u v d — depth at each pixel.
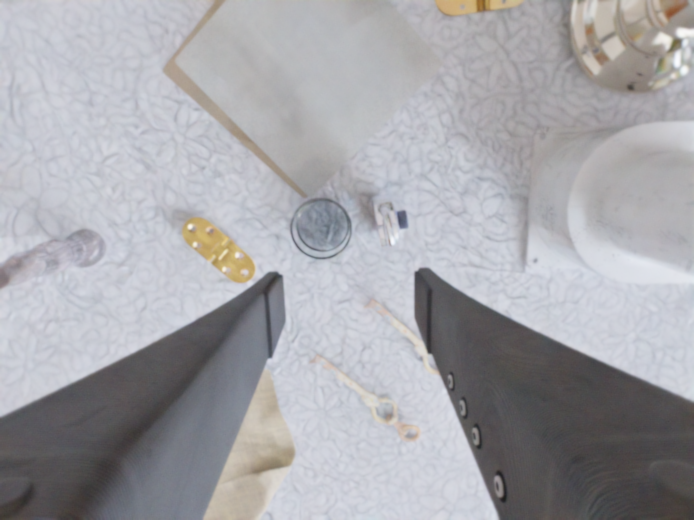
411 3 0.369
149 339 0.431
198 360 0.061
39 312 0.425
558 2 0.370
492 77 0.382
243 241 0.412
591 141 0.341
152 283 0.420
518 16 0.372
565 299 0.425
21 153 0.394
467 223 0.409
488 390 0.059
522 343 0.064
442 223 0.409
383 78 0.380
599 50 0.360
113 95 0.384
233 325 0.077
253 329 0.089
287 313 0.427
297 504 0.471
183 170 0.398
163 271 0.417
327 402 0.447
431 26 0.373
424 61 0.377
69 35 0.373
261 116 0.386
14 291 0.420
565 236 0.345
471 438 0.069
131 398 0.050
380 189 0.402
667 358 0.439
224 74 0.378
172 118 0.388
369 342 0.434
